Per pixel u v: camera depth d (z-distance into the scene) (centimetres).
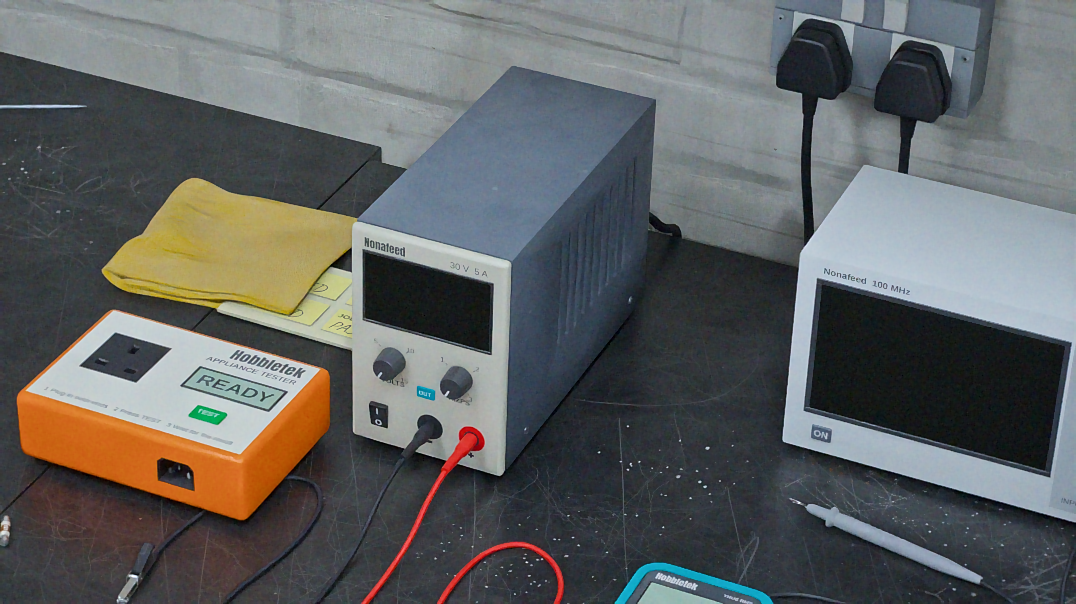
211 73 222.4
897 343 177.1
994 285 174.2
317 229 206.1
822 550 175.9
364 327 178.8
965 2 187.3
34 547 173.6
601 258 188.3
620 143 185.9
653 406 189.0
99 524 175.9
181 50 222.7
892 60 188.2
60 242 204.8
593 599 170.9
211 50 221.4
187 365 181.6
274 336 195.0
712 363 193.7
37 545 173.8
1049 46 190.5
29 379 189.5
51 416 177.9
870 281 175.7
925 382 177.6
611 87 207.1
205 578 171.5
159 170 214.3
